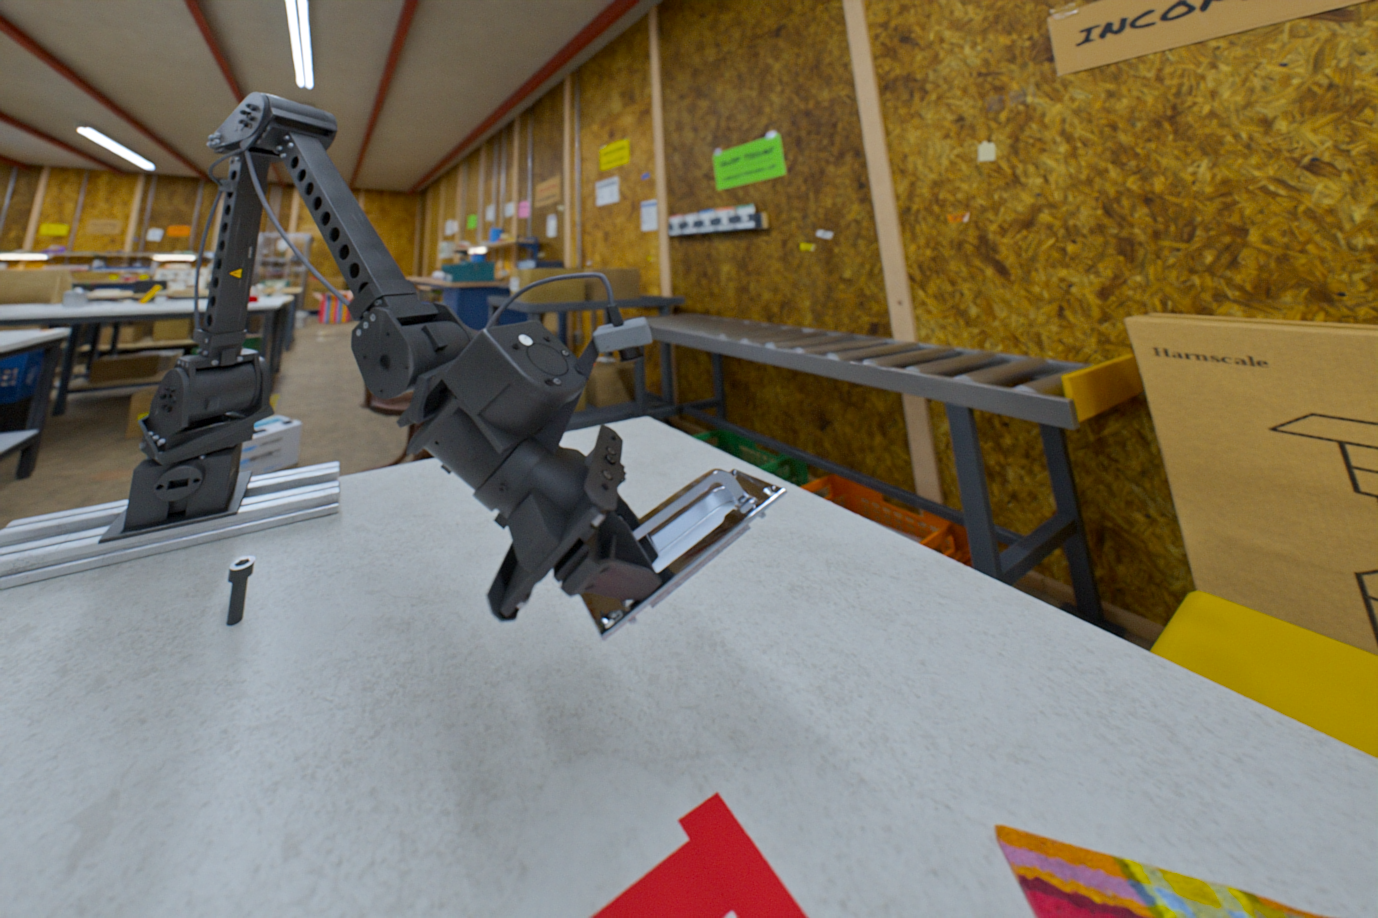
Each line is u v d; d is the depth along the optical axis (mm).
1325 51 926
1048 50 1293
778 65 2096
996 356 1256
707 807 243
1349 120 897
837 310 1750
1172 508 1036
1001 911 203
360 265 381
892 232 1589
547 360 282
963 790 250
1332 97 915
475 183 6397
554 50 3613
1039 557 998
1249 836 230
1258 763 263
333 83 4245
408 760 267
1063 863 217
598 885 213
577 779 256
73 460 2022
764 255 2066
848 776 257
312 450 2123
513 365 261
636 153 3024
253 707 299
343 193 453
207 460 493
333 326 6582
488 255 5580
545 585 413
